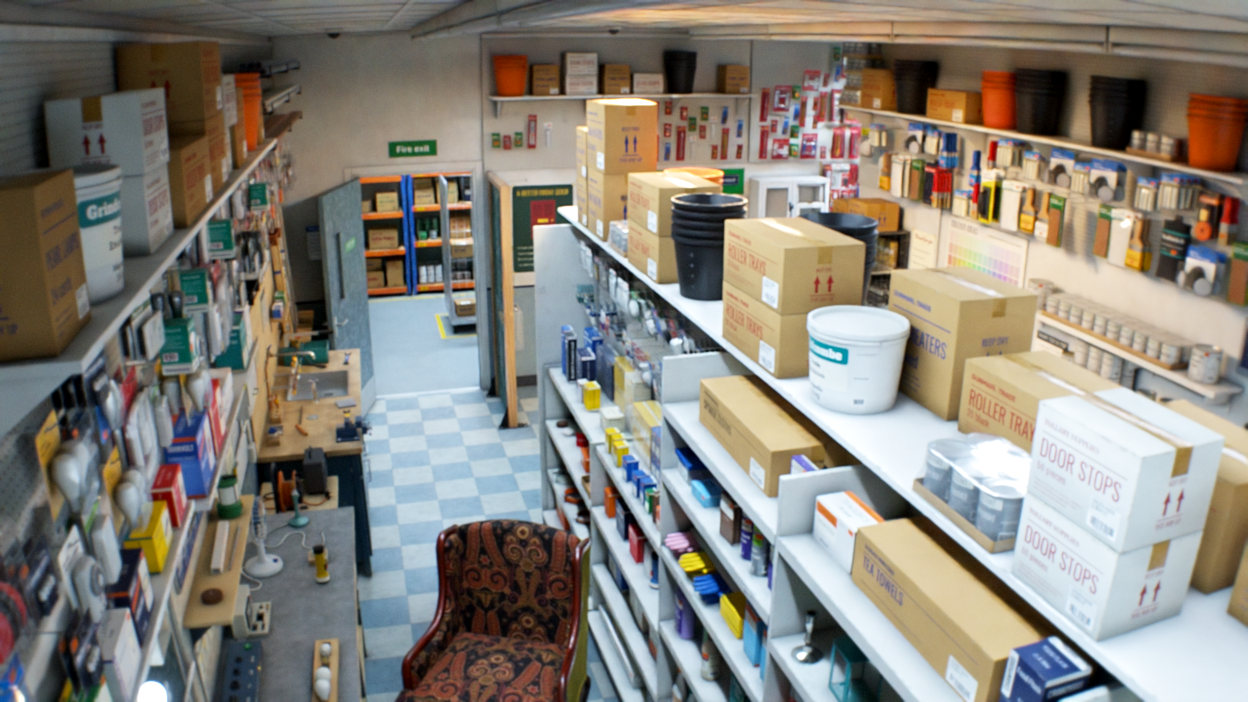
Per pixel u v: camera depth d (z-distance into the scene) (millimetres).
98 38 2272
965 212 5817
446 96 7802
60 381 1330
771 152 8771
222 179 2895
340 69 7481
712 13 4335
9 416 1319
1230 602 1534
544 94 7802
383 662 4784
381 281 11787
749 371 3398
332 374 6562
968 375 2334
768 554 2692
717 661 3235
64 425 1729
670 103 8228
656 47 8162
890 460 2230
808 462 2524
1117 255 4588
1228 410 4146
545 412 5951
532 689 3848
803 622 2550
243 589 3633
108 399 1840
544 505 6165
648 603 4002
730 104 8515
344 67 7485
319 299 8006
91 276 1537
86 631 1428
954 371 2415
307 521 4409
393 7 3441
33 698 1559
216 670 3269
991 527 1808
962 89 6047
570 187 8350
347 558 4119
